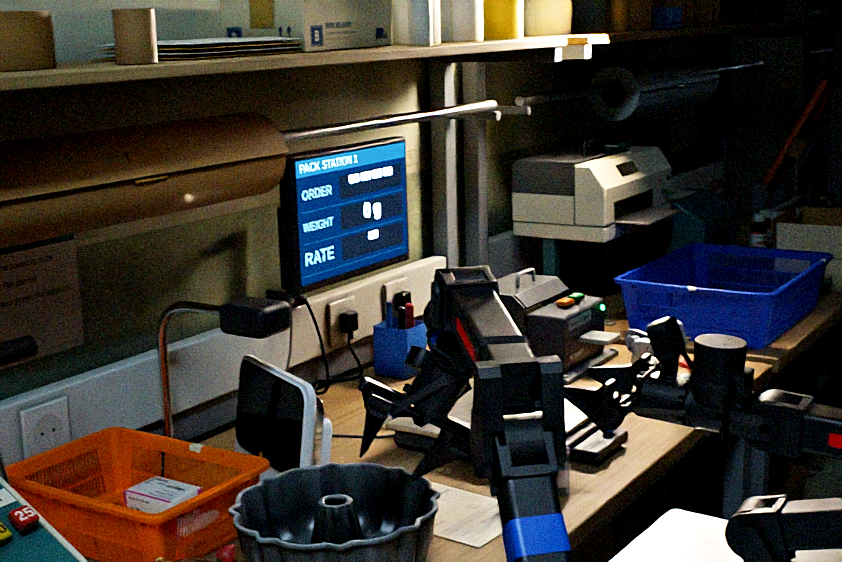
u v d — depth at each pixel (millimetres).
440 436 1498
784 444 1417
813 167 11832
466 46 2123
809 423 1401
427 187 2665
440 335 1461
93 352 1890
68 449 1744
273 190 2221
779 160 3805
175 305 1834
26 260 1754
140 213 1678
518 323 2333
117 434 1811
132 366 1897
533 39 2354
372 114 2463
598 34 2674
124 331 1941
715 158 4179
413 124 2595
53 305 1803
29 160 1504
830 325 2742
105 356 1911
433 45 2106
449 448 1458
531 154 3065
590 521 1691
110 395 1863
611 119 3098
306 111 2282
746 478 2406
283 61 1708
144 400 1926
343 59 1826
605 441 1903
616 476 1828
